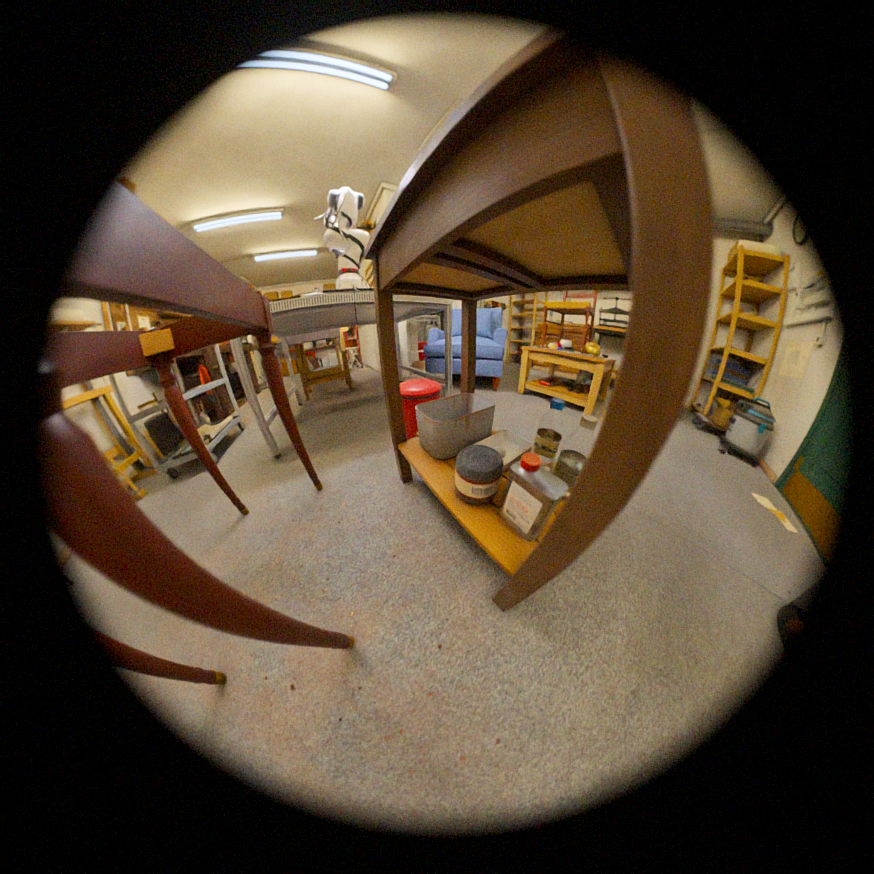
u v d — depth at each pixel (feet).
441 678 0.538
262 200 2.393
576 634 0.647
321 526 1.532
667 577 0.697
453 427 1.515
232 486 1.776
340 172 2.630
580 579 0.998
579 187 0.207
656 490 1.582
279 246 5.537
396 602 0.990
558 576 1.071
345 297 2.186
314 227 5.178
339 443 3.015
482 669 0.576
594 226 0.341
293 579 0.991
